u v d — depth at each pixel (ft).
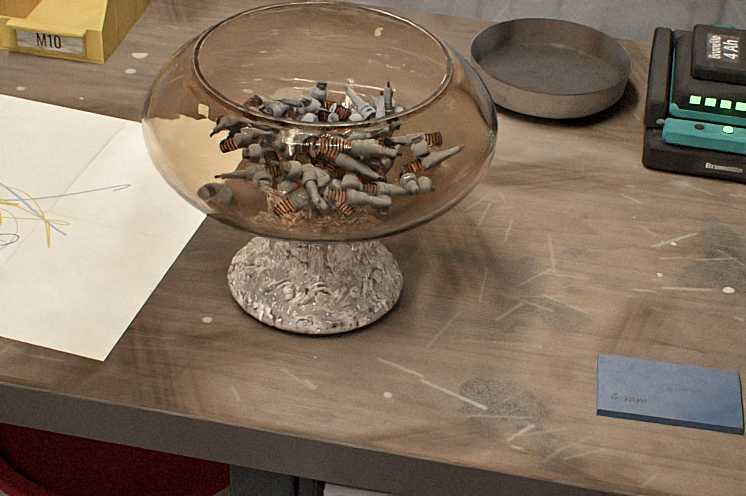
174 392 3.316
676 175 4.172
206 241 3.797
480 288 3.692
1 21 4.508
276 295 3.495
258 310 3.502
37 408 3.343
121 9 4.604
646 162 4.167
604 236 3.906
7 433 4.798
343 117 3.545
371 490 3.328
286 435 3.234
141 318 3.526
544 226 3.930
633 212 4.007
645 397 3.354
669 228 3.952
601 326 3.591
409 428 3.258
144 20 4.781
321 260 3.468
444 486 3.227
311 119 3.453
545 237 3.889
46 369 3.358
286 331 3.506
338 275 3.495
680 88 4.125
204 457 3.325
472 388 3.379
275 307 3.486
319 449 3.238
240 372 3.384
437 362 3.448
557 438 3.256
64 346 3.424
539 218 3.960
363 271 3.540
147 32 4.714
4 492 4.624
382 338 3.510
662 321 3.619
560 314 3.621
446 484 3.222
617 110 4.457
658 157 4.143
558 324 3.588
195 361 3.407
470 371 3.428
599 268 3.787
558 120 4.390
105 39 4.501
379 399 3.332
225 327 3.515
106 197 3.934
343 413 3.288
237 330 3.508
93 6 4.815
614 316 3.626
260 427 3.246
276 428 3.249
